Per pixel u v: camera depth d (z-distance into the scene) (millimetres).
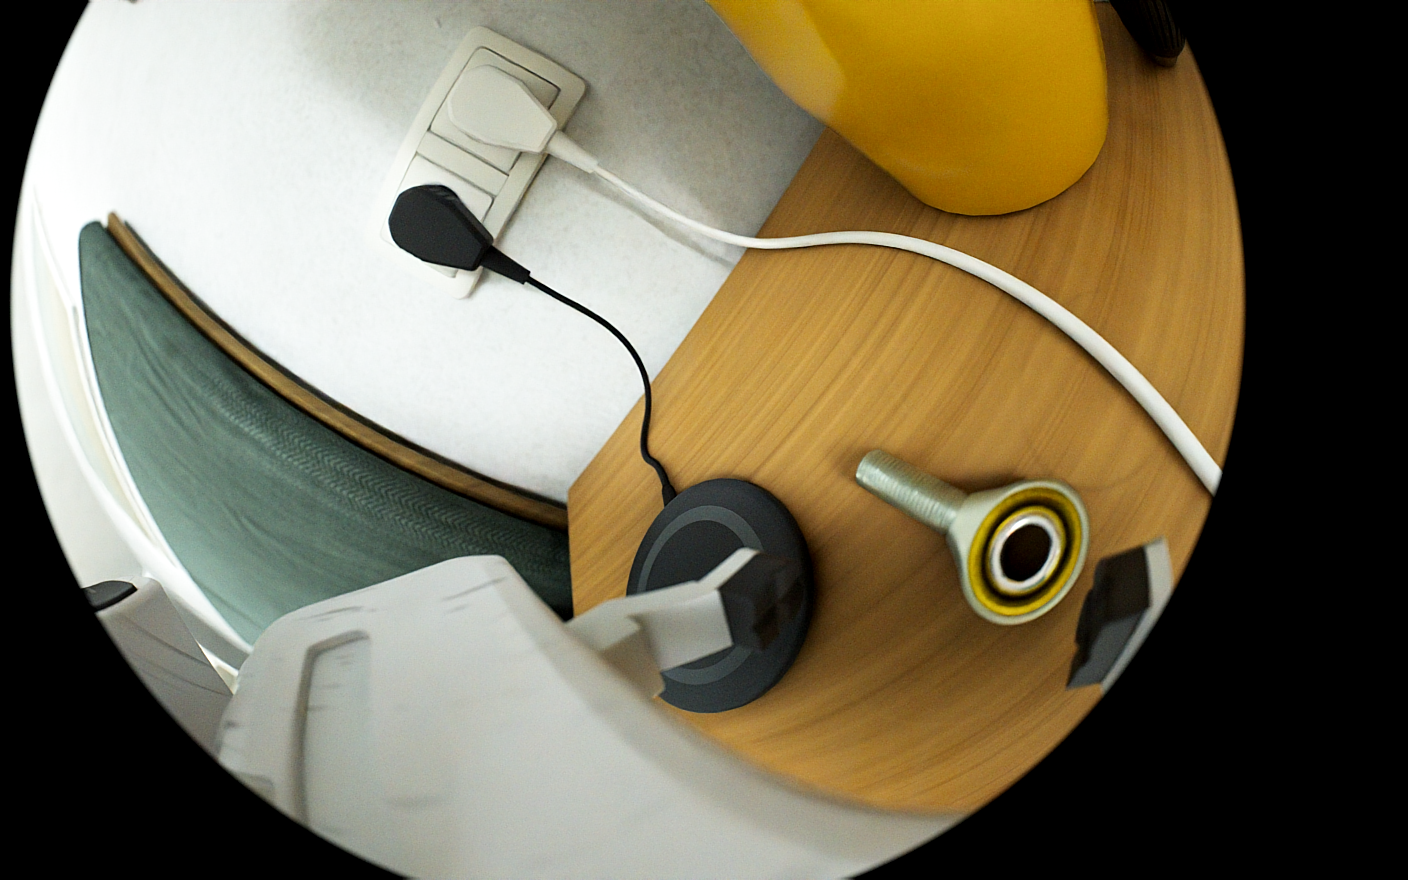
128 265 106
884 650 51
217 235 167
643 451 200
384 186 182
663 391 223
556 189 208
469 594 60
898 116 68
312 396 208
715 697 70
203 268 171
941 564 55
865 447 96
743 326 186
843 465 99
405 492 201
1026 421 53
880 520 78
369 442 216
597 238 222
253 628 298
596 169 184
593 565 184
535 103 160
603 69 187
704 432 170
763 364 159
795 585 62
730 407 164
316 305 204
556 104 183
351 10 142
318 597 216
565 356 247
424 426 250
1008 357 65
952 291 90
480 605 56
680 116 203
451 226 174
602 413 268
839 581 76
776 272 182
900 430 88
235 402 150
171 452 137
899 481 70
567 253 223
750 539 104
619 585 155
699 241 233
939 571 54
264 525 174
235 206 165
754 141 214
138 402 115
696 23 183
